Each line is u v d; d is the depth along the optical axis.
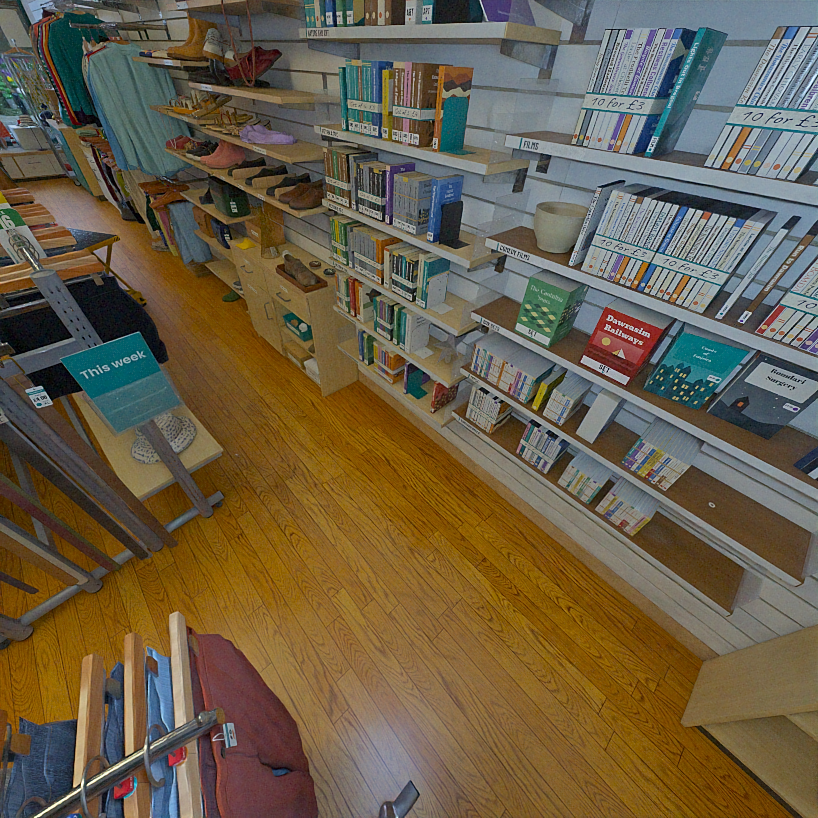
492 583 1.658
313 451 2.176
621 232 0.849
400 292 1.533
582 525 1.638
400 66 1.059
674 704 1.364
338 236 1.688
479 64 1.084
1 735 0.433
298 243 2.431
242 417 2.357
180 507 1.873
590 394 1.307
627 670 1.436
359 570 1.677
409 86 1.066
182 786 0.391
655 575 1.458
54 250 1.493
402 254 1.429
